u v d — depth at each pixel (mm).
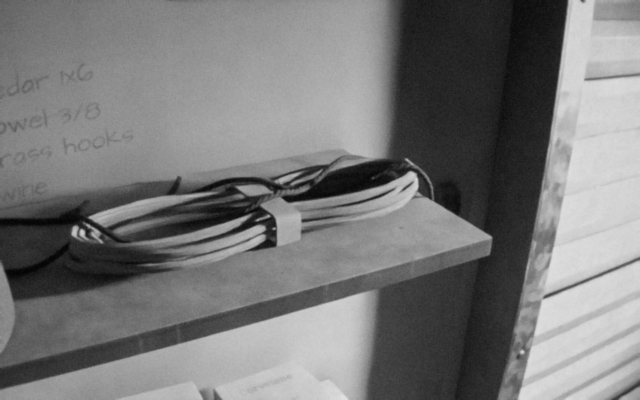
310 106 734
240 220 546
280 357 855
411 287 925
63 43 578
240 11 651
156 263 509
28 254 534
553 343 1084
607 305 1125
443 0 766
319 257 549
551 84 795
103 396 745
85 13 577
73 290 490
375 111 780
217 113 683
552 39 778
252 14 659
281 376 790
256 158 726
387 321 928
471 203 921
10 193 606
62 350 425
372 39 739
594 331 1136
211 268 527
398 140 813
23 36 557
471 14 794
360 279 529
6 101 572
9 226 576
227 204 597
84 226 526
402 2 740
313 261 543
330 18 703
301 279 518
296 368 805
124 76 619
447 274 952
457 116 846
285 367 806
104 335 442
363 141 788
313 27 698
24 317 455
